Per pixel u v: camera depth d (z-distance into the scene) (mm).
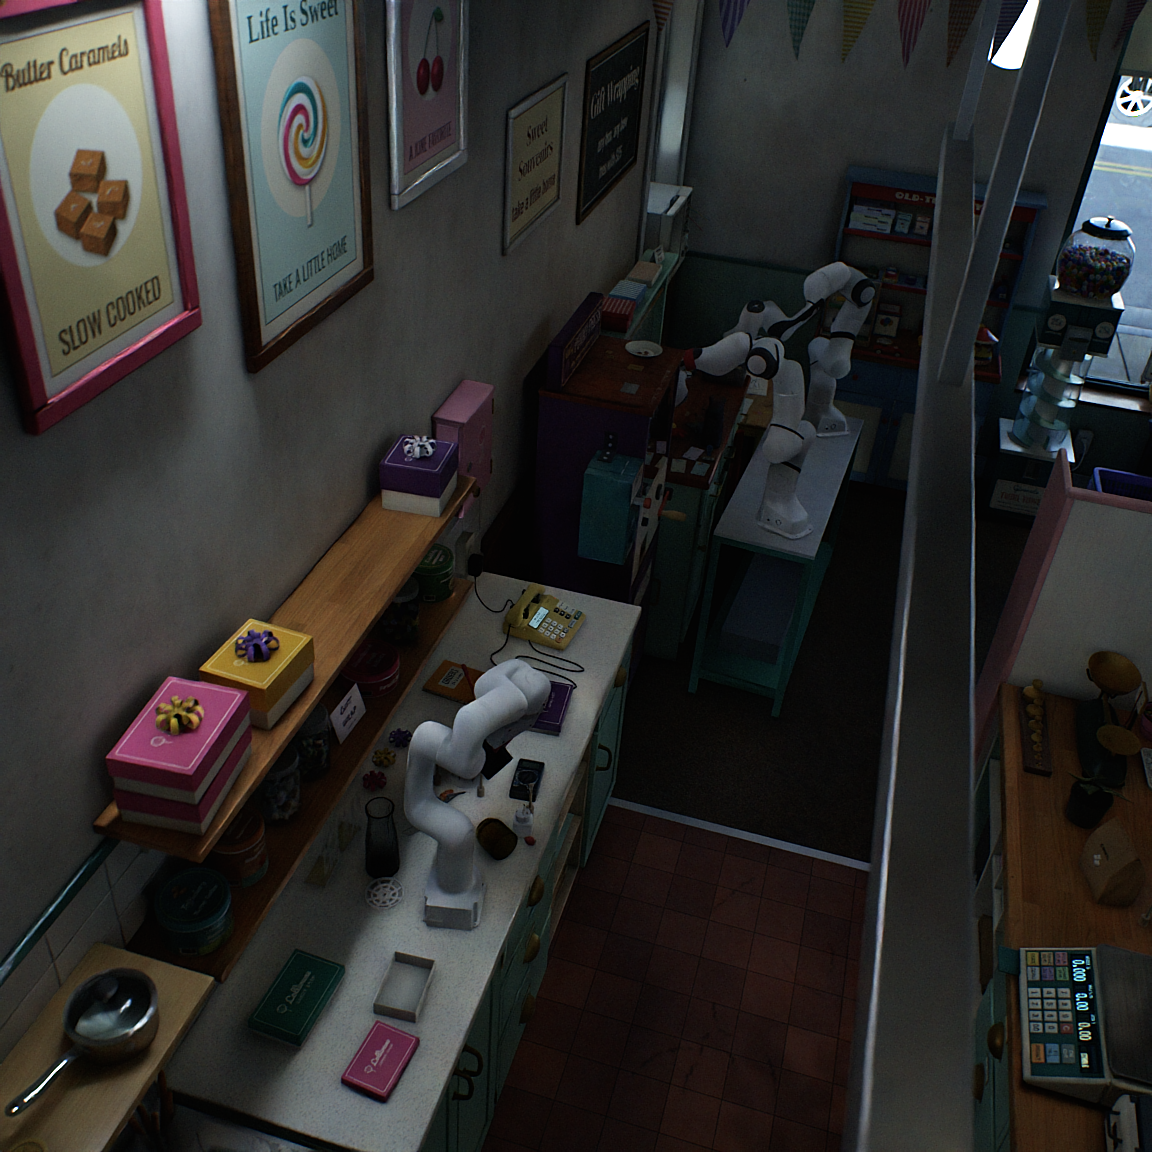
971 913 739
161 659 1992
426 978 2516
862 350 5766
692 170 5925
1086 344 5398
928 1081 640
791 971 3665
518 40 3081
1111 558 3189
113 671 1857
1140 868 2719
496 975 2699
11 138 1381
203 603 2091
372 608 2412
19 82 1374
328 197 2197
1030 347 6117
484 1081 2887
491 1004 2736
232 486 2102
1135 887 2758
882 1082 637
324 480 2484
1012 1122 2332
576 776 3472
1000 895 3125
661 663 4889
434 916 2607
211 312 1911
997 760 3587
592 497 3674
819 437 4934
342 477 2573
